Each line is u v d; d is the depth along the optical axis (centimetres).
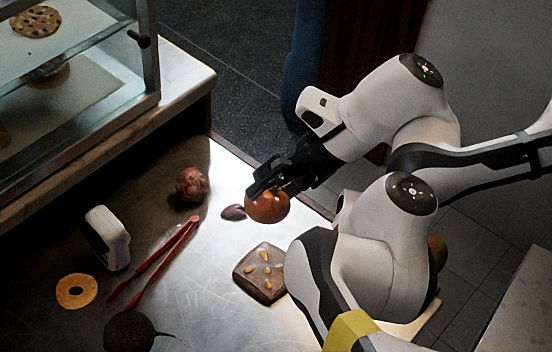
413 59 96.9
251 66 308.8
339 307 73.1
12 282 129.0
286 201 115.2
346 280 80.3
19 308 125.7
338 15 242.9
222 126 283.6
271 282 130.2
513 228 248.2
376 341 68.7
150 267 132.7
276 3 340.0
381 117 98.1
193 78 141.4
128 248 128.4
